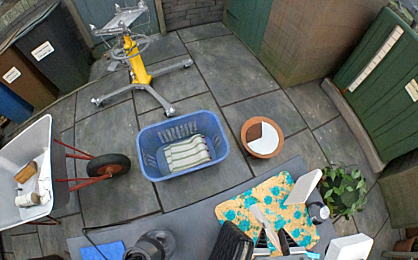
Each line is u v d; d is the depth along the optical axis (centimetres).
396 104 81.3
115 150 127.7
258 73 167.5
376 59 86.4
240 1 154.4
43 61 103.2
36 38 80.3
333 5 70.9
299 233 37.9
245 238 18.5
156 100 149.9
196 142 125.5
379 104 99.5
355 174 50.6
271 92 156.3
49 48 97.5
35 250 76.5
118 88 157.4
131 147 129.3
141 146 104.9
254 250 18.6
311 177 36.5
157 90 155.2
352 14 80.5
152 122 139.7
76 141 130.2
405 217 71.9
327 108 150.5
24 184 70.9
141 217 105.8
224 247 23.8
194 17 198.6
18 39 66.0
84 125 137.9
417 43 41.9
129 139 132.4
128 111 144.6
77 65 137.9
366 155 124.4
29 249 74.8
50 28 83.7
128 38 104.5
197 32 201.9
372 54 89.4
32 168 72.7
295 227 38.8
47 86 134.7
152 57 178.0
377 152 115.0
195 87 156.8
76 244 34.3
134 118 141.3
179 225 40.0
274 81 163.2
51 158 61.7
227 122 140.6
